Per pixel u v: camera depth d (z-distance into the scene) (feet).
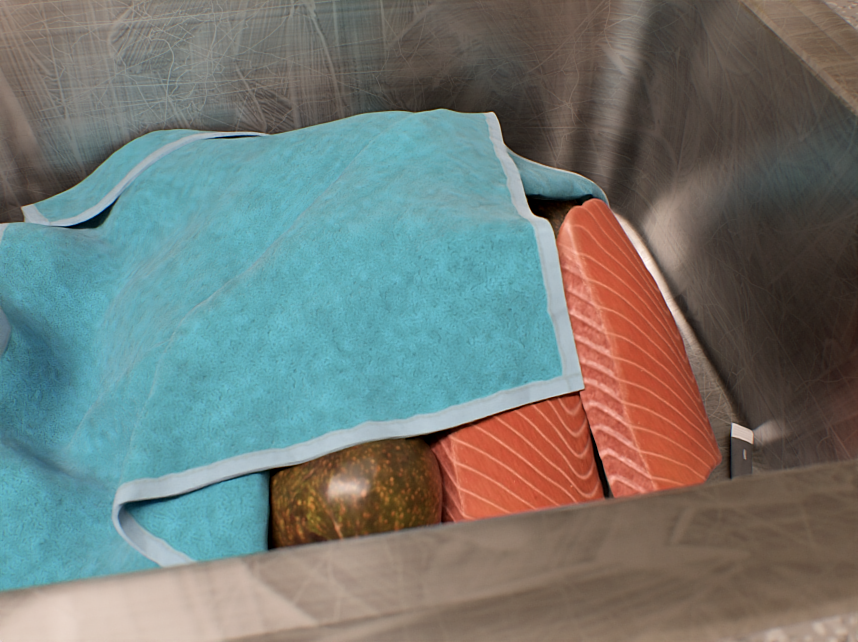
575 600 0.603
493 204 1.169
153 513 1.013
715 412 1.458
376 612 0.601
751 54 1.335
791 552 0.632
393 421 1.059
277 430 1.062
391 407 1.071
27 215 1.529
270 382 1.091
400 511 1.025
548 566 0.627
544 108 1.731
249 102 1.609
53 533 1.072
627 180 1.792
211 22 1.497
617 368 1.113
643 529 0.650
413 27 1.570
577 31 1.633
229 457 1.031
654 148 1.692
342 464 1.021
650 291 1.191
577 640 0.582
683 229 1.606
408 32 1.575
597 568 0.626
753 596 0.604
